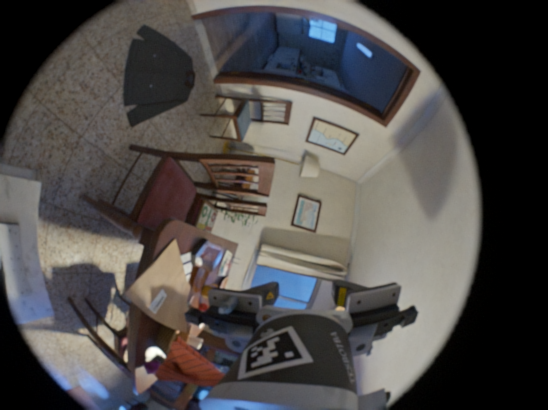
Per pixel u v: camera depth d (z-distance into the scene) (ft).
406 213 3.023
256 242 7.426
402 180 3.348
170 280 1.398
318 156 6.949
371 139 4.133
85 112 1.298
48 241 1.183
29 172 0.509
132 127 2.532
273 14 4.962
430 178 1.765
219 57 3.911
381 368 1.107
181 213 3.065
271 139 7.171
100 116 1.657
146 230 1.416
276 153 8.189
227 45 3.799
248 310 0.315
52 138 0.872
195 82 3.667
